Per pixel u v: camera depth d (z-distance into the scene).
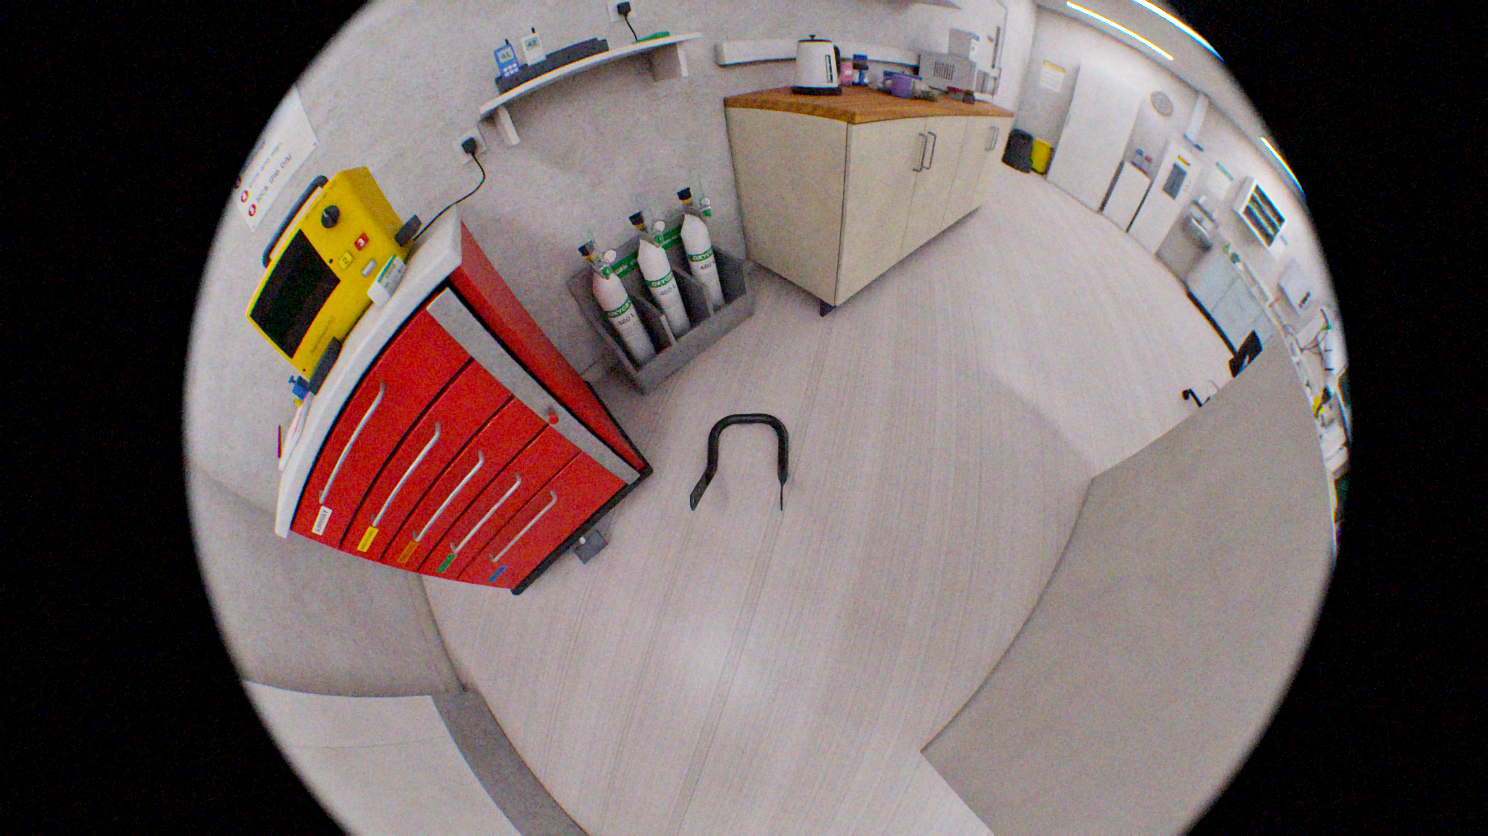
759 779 0.665
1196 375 1.130
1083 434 1.078
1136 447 1.005
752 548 1.028
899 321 1.406
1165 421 1.030
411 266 0.296
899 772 0.629
